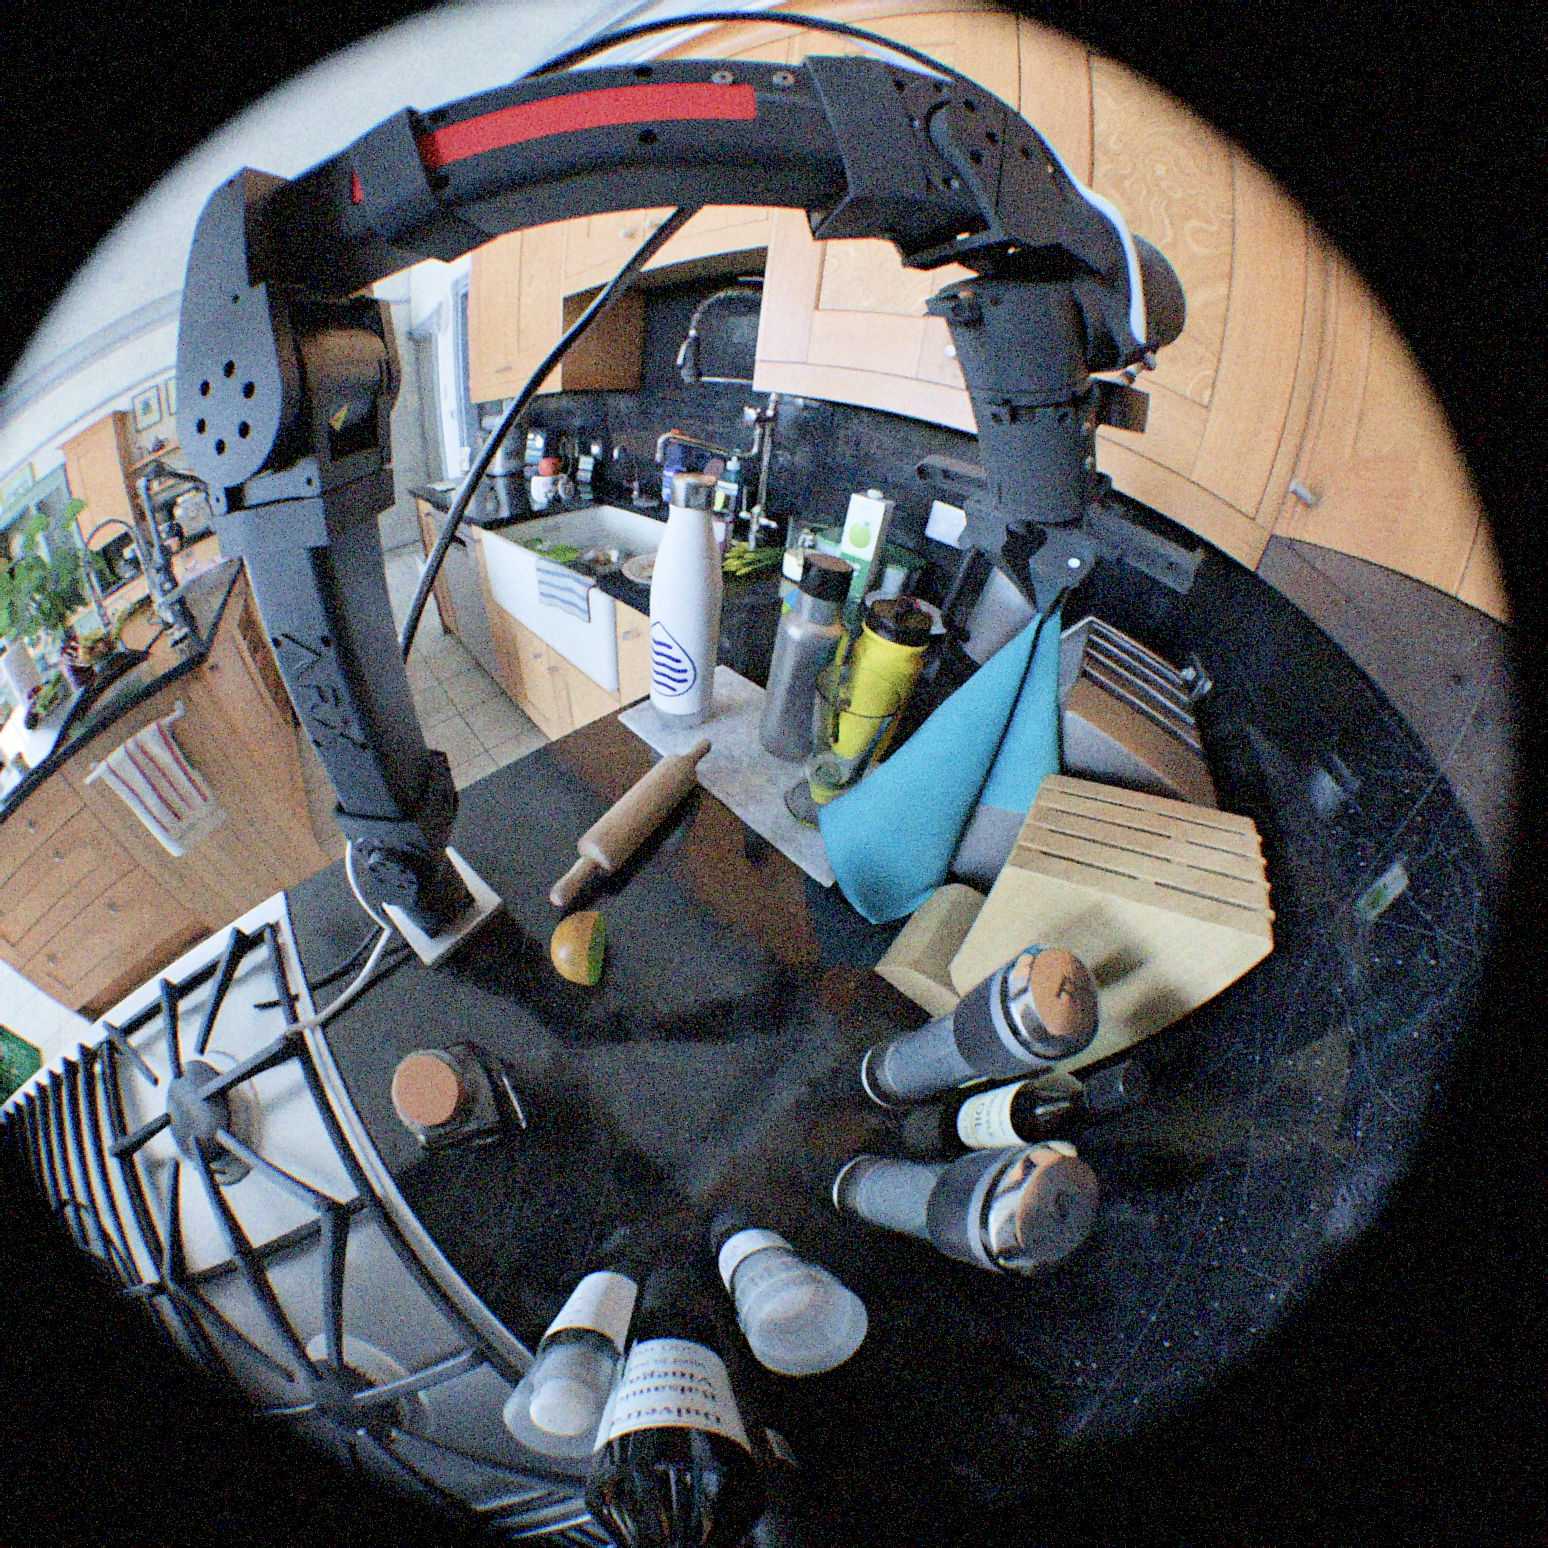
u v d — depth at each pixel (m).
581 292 0.854
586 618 0.948
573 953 0.286
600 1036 0.289
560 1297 0.145
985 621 0.652
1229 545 0.321
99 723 0.422
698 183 0.067
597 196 0.069
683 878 0.396
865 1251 0.180
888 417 0.845
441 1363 0.073
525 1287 0.145
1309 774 0.145
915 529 0.956
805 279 0.524
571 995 0.309
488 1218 0.177
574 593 0.951
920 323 0.466
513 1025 0.284
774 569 0.973
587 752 0.499
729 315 0.926
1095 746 0.257
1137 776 0.238
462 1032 0.272
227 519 0.093
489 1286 0.139
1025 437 0.129
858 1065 0.281
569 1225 0.186
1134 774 0.240
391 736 0.198
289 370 0.064
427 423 3.120
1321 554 0.150
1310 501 0.158
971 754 0.290
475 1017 0.283
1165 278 0.052
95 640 0.513
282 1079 0.203
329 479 0.104
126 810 0.555
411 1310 0.108
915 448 0.846
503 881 0.372
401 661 0.201
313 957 0.281
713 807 0.459
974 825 0.365
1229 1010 0.135
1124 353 0.080
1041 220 0.051
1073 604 0.767
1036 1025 0.132
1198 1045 0.144
